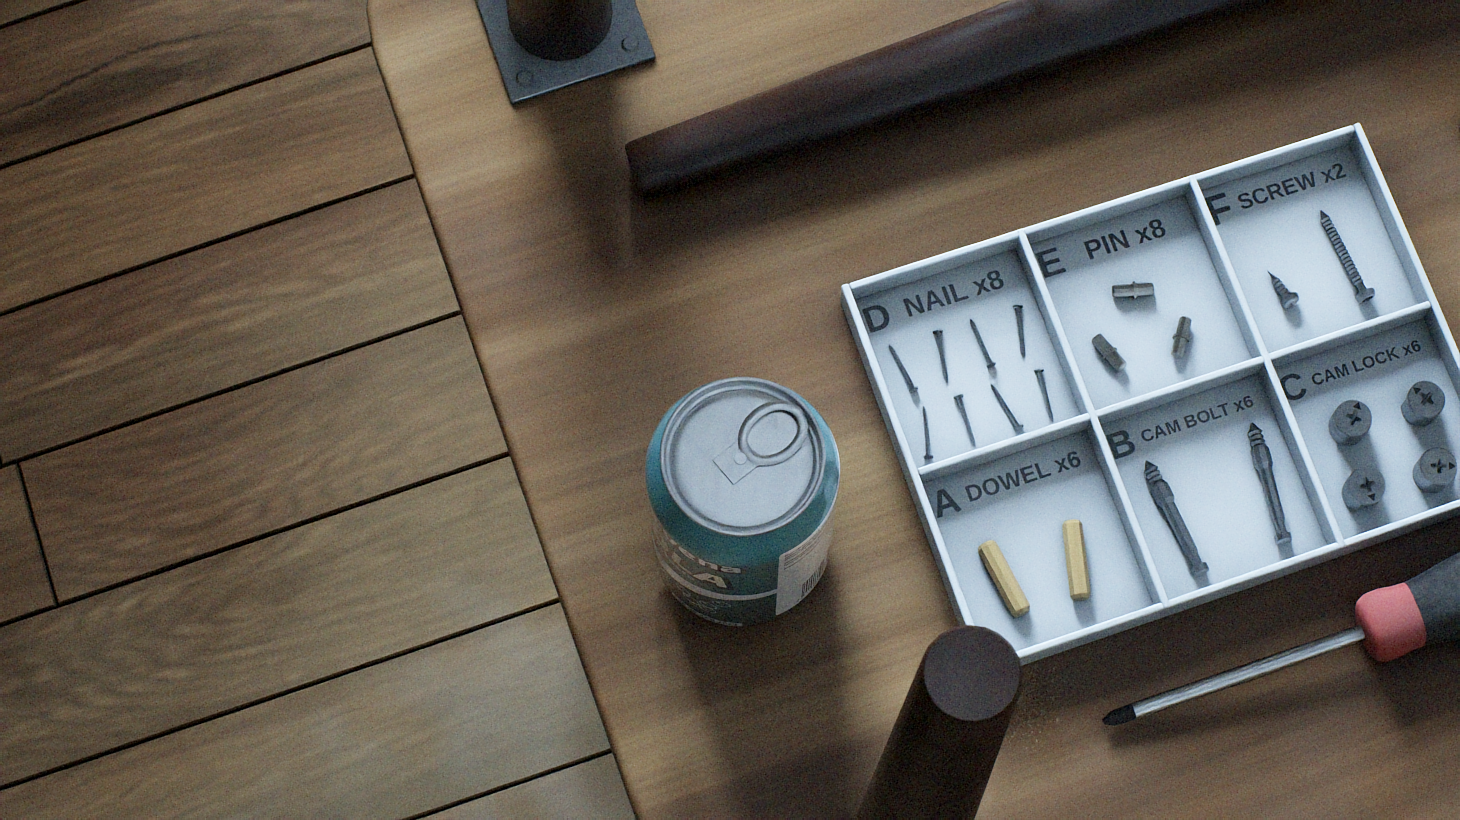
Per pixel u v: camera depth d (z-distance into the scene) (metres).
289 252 1.485
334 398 1.459
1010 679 0.634
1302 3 1.110
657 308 1.069
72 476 1.446
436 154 1.089
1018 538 1.037
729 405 0.932
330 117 1.510
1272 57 1.102
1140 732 1.017
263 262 1.483
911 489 1.040
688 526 0.924
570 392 1.058
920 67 1.070
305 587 1.427
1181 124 1.093
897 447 1.042
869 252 1.076
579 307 1.069
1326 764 1.013
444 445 1.451
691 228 1.079
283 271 1.482
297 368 1.469
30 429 1.454
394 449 1.451
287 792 1.394
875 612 1.031
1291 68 1.101
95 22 1.529
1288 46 1.104
